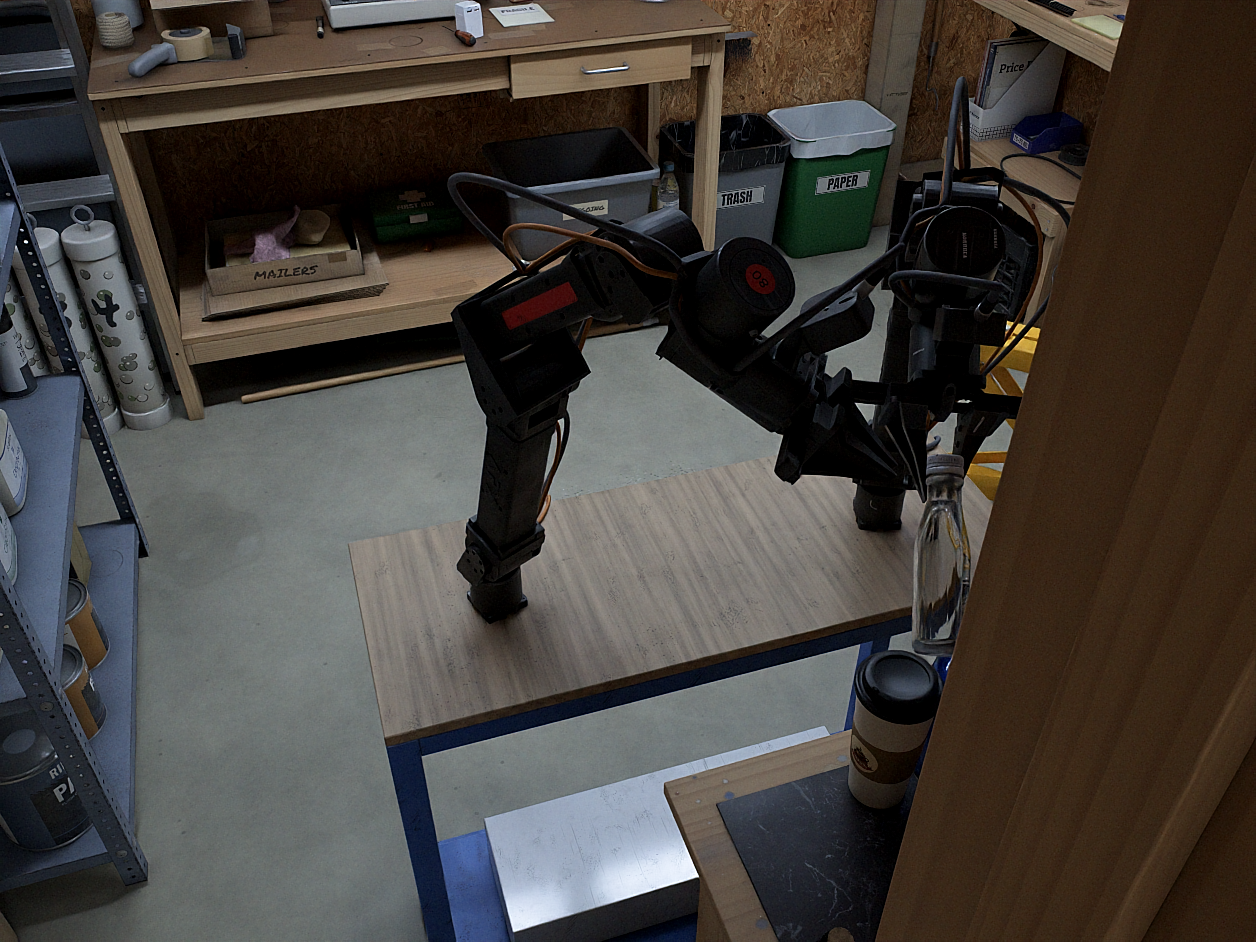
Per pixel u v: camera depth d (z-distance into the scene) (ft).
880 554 4.562
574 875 5.473
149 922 6.151
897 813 3.657
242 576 8.275
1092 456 0.679
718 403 10.006
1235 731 0.580
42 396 7.235
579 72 8.960
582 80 9.008
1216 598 0.554
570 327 11.014
